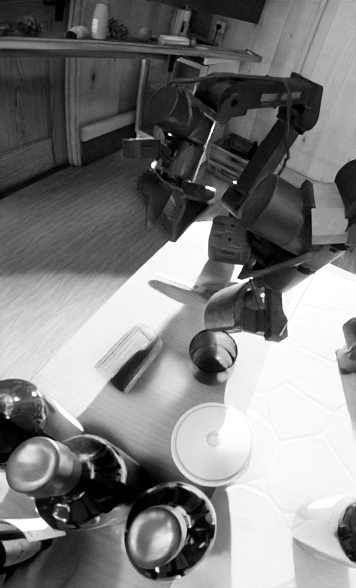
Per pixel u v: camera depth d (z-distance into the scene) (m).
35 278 0.790
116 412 0.264
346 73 1.972
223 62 1.723
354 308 0.650
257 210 0.259
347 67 1.955
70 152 1.358
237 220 0.306
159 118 0.348
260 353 0.462
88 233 1.116
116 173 1.550
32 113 1.037
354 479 0.313
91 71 1.274
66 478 0.082
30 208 1.009
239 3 1.253
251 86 0.461
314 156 2.241
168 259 0.545
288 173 2.310
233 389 0.382
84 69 1.219
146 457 0.236
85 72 1.234
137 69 1.648
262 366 0.441
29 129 1.047
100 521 0.099
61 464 0.081
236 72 1.963
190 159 0.406
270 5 1.849
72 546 0.111
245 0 1.270
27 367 0.544
